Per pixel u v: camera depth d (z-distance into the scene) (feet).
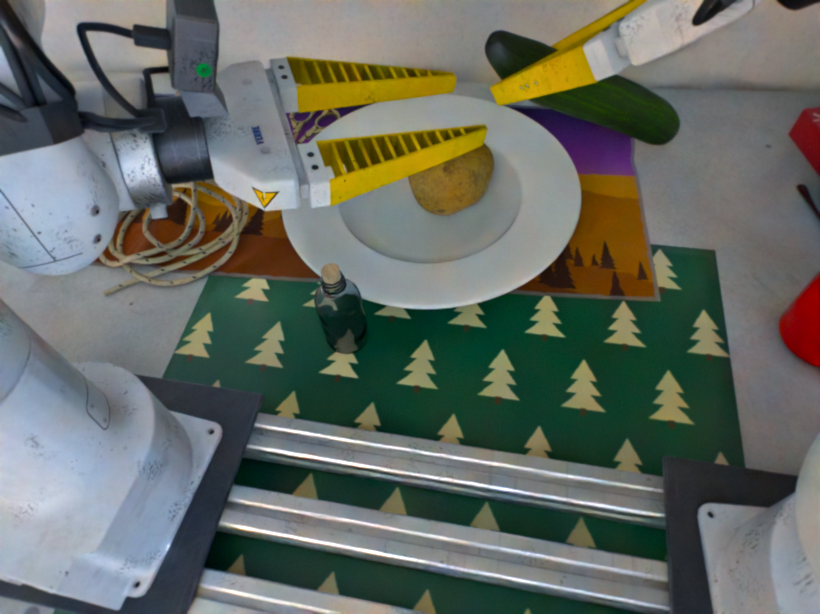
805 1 0.861
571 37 1.374
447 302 1.634
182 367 1.740
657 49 0.903
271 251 1.973
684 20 0.872
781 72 2.305
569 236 1.746
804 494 0.552
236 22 2.426
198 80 1.050
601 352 1.689
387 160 1.246
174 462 1.312
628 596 1.239
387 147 1.226
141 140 1.079
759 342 1.679
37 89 0.823
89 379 1.300
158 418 1.261
